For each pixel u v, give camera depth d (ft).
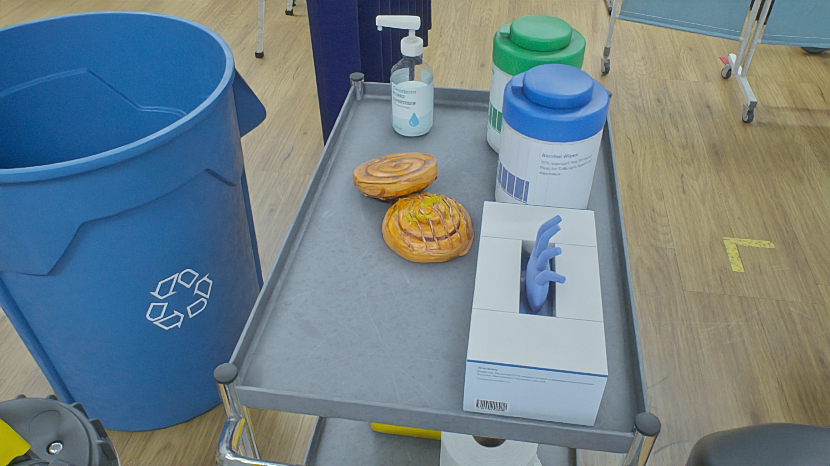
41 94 5.049
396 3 5.257
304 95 9.183
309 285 2.511
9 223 3.705
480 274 2.203
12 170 3.457
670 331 6.007
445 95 3.499
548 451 3.340
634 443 1.954
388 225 2.660
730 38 8.636
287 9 11.127
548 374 1.932
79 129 5.348
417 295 2.472
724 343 5.904
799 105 8.982
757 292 6.371
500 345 1.978
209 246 4.533
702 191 7.558
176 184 3.995
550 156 2.522
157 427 5.190
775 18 8.357
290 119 8.715
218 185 4.438
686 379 5.613
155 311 4.457
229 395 2.075
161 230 4.136
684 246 6.862
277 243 6.897
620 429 2.048
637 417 1.935
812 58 10.012
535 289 2.099
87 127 5.371
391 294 2.476
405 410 2.013
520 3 11.566
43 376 5.636
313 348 2.285
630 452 1.986
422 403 2.119
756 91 9.266
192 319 4.703
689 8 8.672
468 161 3.119
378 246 2.675
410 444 3.369
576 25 10.890
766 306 6.236
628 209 7.315
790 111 8.865
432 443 3.374
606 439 1.963
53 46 4.977
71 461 2.804
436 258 2.580
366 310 2.416
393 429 3.365
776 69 9.751
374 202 2.888
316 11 4.334
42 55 4.969
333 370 2.215
